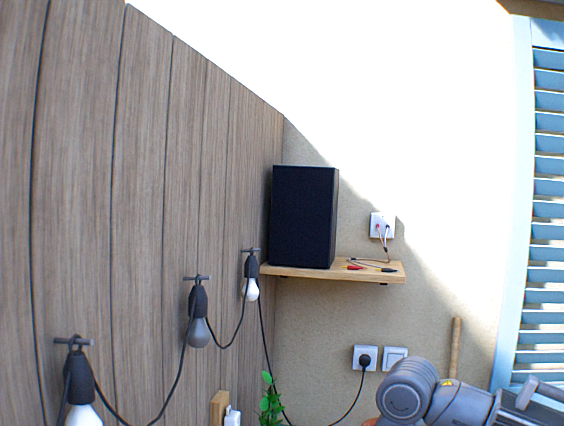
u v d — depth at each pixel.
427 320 1.361
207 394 0.843
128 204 0.537
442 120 1.325
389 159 1.362
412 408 0.485
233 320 0.997
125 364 0.538
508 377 1.229
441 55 1.314
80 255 0.444
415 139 1.344
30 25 0.337
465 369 1.342
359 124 1.375
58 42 0.379
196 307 0.698
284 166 1.181
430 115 1.331
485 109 1.296
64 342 0.397
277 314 1.452
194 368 0.773
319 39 1.385
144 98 0.556
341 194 1.396
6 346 0.334
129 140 0.529
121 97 0.502
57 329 0.406
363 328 1.401
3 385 0.326
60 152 0.402
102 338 0.487
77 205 0.435
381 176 1.370
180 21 1.472
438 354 1.357
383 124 1.361
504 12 1.263
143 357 0.586
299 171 1.174
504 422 0.438
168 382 0.666
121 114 0.506
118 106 0.498
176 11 1.473
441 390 0.492
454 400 0.471
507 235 1.301
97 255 0.475
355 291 1.401
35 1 0.337
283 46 1.408
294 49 1.402
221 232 0.888
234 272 0.987
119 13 0.474
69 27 0.391
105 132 0.476
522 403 0.449
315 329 1.430
